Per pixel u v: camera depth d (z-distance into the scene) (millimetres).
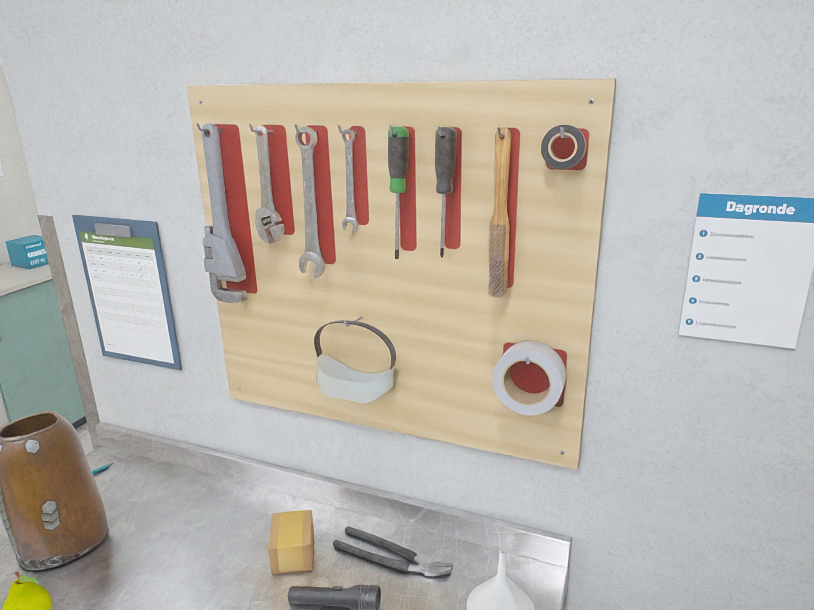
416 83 968
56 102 1290
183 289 1336
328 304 1177
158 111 1200
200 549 1234
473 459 1199
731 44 815
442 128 931
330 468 1352
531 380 1069
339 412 1259
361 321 1162
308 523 1203
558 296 999
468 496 1235
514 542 1194
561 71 904
